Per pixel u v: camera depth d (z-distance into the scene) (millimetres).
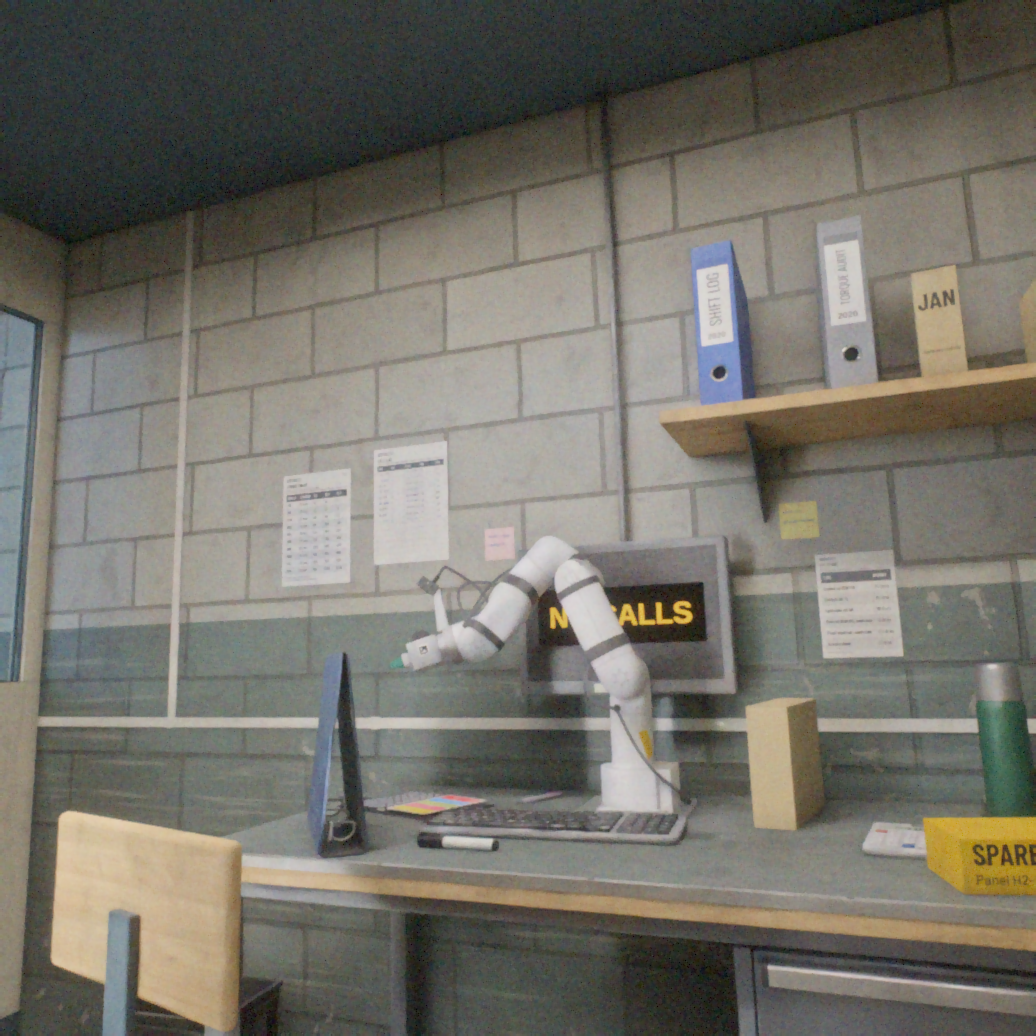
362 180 2306
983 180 1721
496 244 2122
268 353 2342
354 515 2163
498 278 2106
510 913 1193
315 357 2280
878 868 1141
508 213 2122
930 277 1469
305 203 2369
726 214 1912
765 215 1878
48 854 2377
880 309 1760
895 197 1781
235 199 2468
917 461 1692
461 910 1220
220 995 736
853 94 1844
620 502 1873
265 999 1908
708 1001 1693
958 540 1645
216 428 2372
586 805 1610
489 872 1174
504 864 1219
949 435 1677
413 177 2245
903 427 1656
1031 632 1578
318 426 2244
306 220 2359
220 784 2197
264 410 2318
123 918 816
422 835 1345
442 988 1900
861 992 990
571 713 1880
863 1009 1013
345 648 2117
